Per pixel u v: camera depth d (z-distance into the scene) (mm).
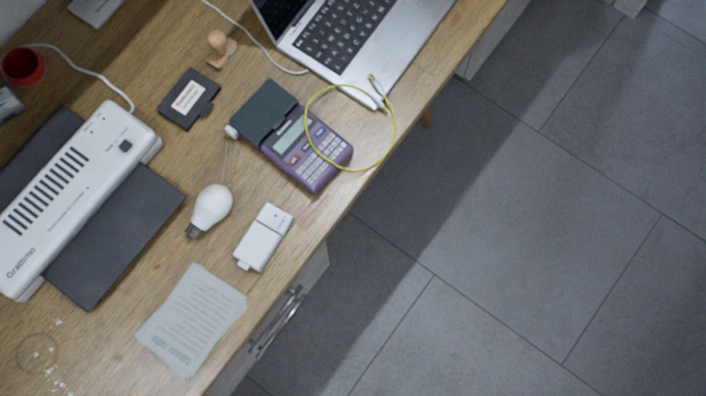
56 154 1330
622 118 2212
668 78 2245
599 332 2053
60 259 1318
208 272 1338
